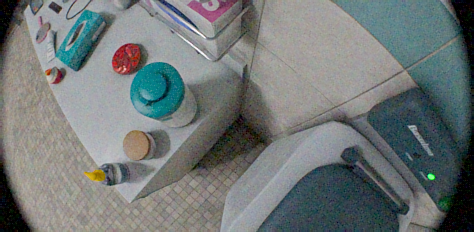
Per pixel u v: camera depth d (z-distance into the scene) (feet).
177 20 1.143
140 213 4.101
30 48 5.129
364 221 0.928
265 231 0.958
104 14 2.239
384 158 1.101
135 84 1.351
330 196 0.976
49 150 4.343
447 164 0.494
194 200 4.211
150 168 1.844
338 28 0.748
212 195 4.240
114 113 1.956
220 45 1.223
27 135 4.406
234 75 2.045
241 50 1.647
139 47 2.117
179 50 2.104
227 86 2.020
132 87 1.348
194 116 1.956
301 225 0.944
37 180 4.107
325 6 0.706
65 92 2.005
